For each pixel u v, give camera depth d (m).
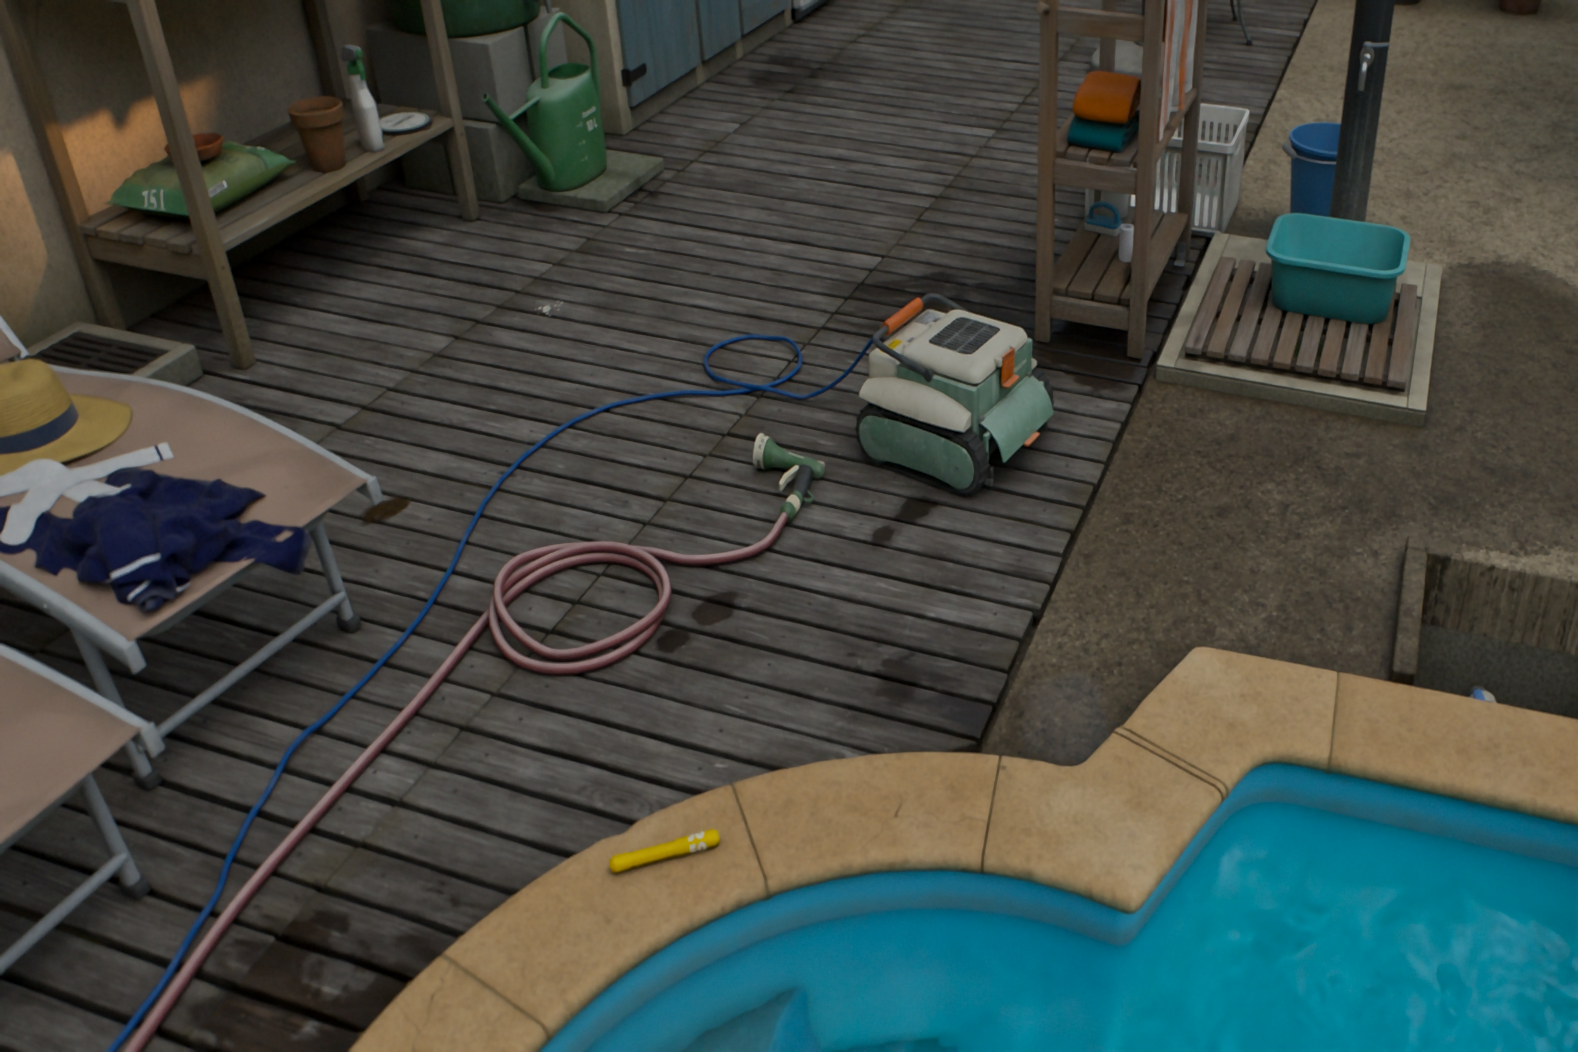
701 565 2.928
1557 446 3.377
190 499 2.430
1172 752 2.450
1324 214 4.220
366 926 2.172
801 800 2.348
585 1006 2.054
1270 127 5.171
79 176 3.591
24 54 3.339
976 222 4.410
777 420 3.423
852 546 2.998
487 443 3.318
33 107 3.396
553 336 3.771
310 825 2.321
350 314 3.852
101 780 2.417
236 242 3.504
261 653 2.565
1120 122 3.481
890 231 4.348
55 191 3.506
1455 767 2.428
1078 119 3.534
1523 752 2.459
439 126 4.156
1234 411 3.494
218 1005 2.055
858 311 3.899
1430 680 3.097
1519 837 2.443
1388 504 3.166
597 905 2.164
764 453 3.189
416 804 2.383
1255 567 2.967
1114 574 2.942
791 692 2.628
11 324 3.474
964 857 2.258
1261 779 2.523
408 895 2.223
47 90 3.408
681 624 2.781
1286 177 4.770
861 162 4.829
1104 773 2.407
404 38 4.348
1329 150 4.345
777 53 5.806
